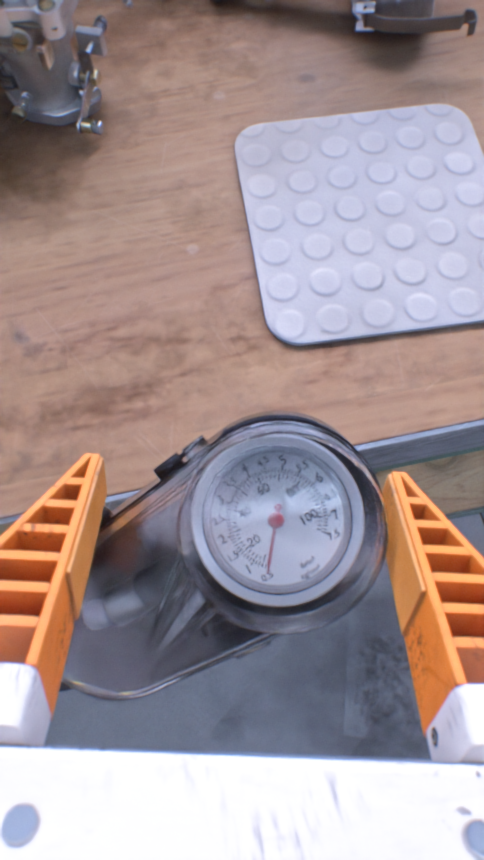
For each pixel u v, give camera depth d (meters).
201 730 1.047
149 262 0.340
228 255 0.341
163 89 0.389
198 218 0.351
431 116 0.373
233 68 0.396
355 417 0.304
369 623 1.109
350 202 0.349
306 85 0.389
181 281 0.335
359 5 0.373
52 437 0.302
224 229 0.348
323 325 0.319
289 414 0.184
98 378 0.313
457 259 0.334
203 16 0.414
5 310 0.329
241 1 0.419
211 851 0.093
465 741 0.119
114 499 0.289
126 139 0.374
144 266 0.339
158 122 0.379
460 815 0.099
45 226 0.350
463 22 0.368
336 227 0.343
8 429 0.303
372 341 0.320
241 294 0.332
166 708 1.060
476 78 0.390
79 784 0.099
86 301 0.331
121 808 0.097
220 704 1.061
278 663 1.085
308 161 0.361
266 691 1.068
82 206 0.355
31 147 0.372
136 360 0.317
